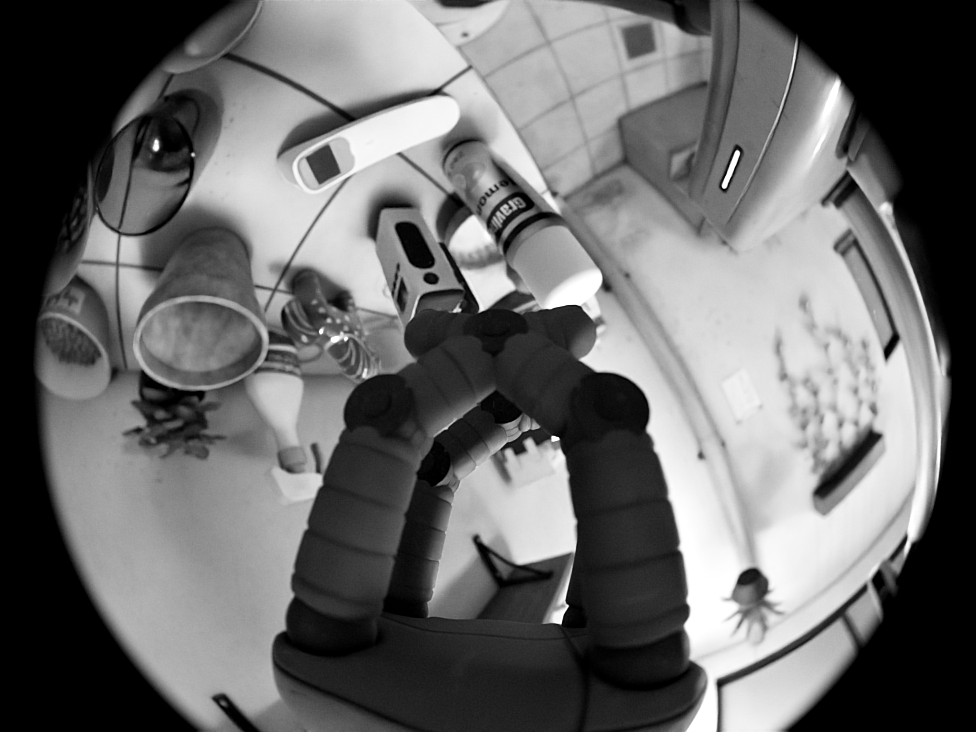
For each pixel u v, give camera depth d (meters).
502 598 0.465
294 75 0.072
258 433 0.312
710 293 1.019
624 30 0.367
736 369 0.965
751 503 0.880
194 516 0.173
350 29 0.059
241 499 0.244
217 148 0.081
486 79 0.574
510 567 0.596
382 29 0.069
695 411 0.981
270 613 0.183
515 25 0.371
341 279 0.290
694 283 1.055
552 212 0.166
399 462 0.052
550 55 0.509
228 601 0.148
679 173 0.871
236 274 0.139
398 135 0.146
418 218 0.231
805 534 0.659
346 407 0.057
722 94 0.056
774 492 0.818
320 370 0.439
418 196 0.240
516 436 0.105
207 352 0.169
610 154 1.096
